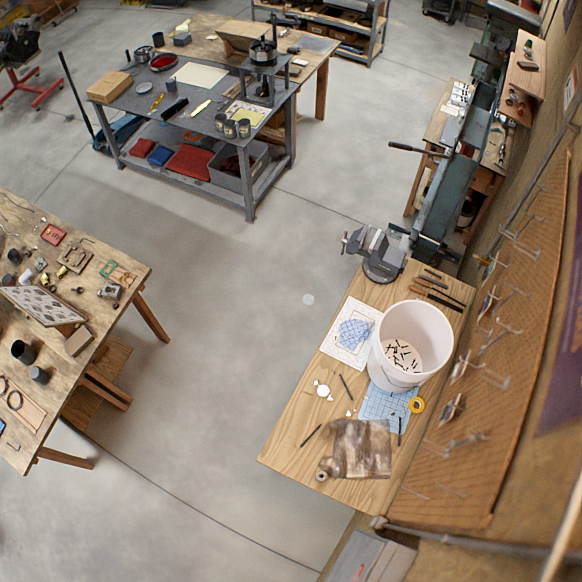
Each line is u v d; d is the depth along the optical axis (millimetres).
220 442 2648
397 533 1312
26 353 1890
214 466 2578
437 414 1627
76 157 3761
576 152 1113
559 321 863
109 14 5245
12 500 2372
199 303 3072
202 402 2762
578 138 1122
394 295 2098
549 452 637
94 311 2100
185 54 3105
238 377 2839
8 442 1772
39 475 2479
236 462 2592
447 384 1715
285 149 3511
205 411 2736
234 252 3255
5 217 2393
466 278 2621
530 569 474
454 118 2707
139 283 2171
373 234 3329
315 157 3682
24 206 2426
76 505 2409
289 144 3375
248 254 3247
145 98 2847
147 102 2823
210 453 2615
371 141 3784
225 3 5144
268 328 2991
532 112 2146
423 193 3182
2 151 3896
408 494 1398
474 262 2551
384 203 3464
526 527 567
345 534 2291
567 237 1000
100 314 2093
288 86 2821
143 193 3522
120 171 3647
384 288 2114
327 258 3233
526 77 1970
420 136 3836
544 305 953
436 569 818
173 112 2723
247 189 3016
